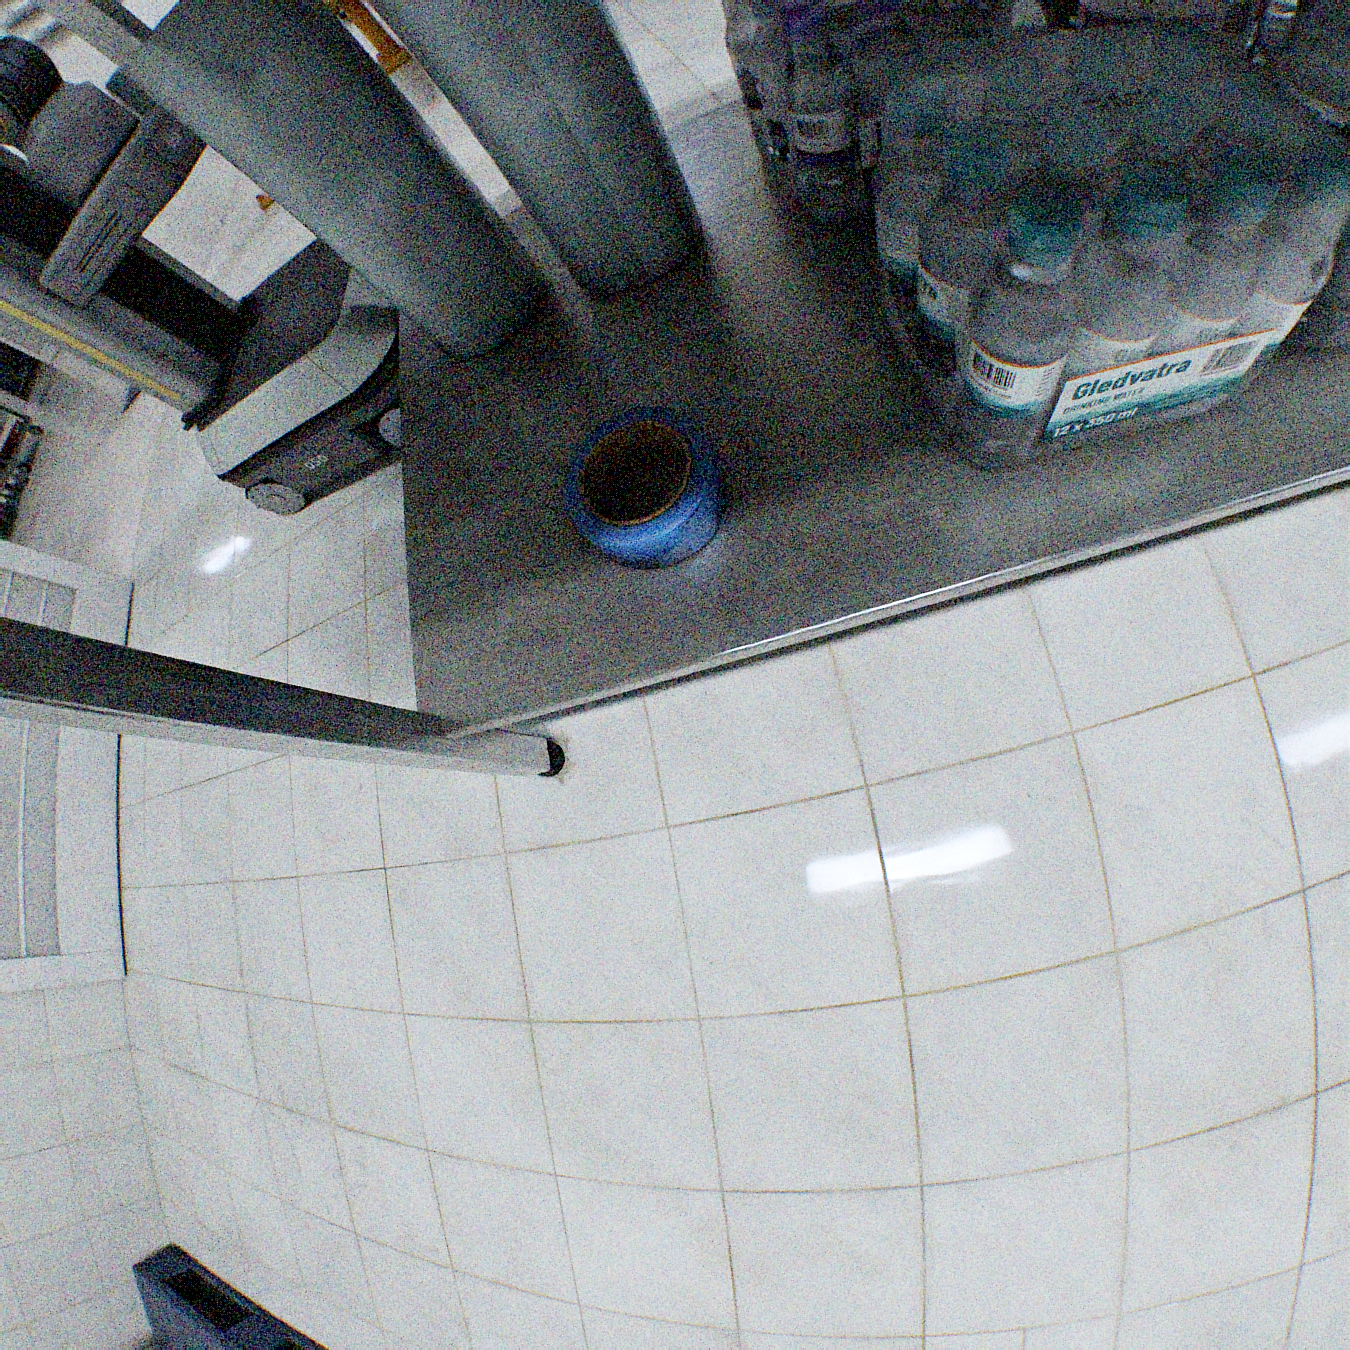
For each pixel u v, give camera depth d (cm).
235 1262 81.7
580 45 25.0
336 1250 69.5
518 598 45.5
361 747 38.3
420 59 26.3
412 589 51.6
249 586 106.5
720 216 42.5
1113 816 37.5
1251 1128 23.5
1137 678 38.0
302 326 70.0
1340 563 26.9
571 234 40.4
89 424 231.5
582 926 60.9
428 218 38.3
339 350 66.1
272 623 99.6
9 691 19.0
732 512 37.9
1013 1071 37.3
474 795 70.8
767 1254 43.1
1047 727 41.9
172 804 109.5
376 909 75.7
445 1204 62.0
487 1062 63.3
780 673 55.4
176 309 70.7
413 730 43.6
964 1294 32.6
